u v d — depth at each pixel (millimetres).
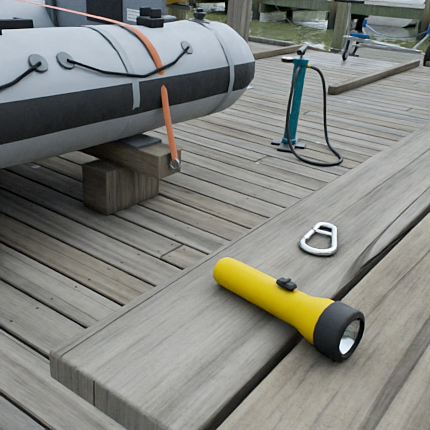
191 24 2322
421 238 716
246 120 3725
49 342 1480
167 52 2062
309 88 4847
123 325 502
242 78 2432
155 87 1987
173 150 2091
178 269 1868
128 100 1887
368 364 479
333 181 886
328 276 609
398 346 506
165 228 2143
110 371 446
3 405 1275
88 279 1772
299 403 430
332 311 468
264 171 2826
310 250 649
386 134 3629
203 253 1983
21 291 1704
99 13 2677
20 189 2384
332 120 3881
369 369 474
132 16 2567
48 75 1640
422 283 612
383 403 439
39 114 1607
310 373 462
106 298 1681
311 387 447
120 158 2181
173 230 2132
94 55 1800
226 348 483
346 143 3399
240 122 3668
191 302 543
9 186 2404
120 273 1819
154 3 2470
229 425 405
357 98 4593
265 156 3056
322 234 705
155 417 407
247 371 458
